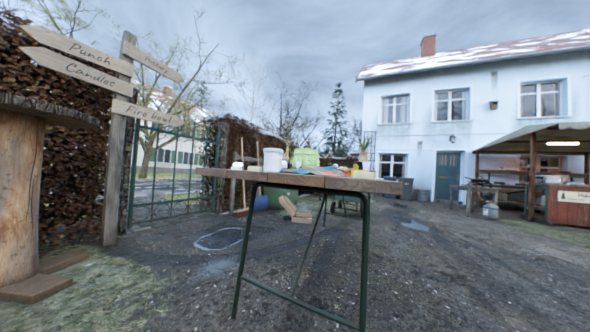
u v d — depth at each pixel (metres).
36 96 1.042
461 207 4.761
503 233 2.322
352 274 1.162
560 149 4.195
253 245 1.518
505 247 1.782
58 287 0.753
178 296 0.832
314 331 0.704
